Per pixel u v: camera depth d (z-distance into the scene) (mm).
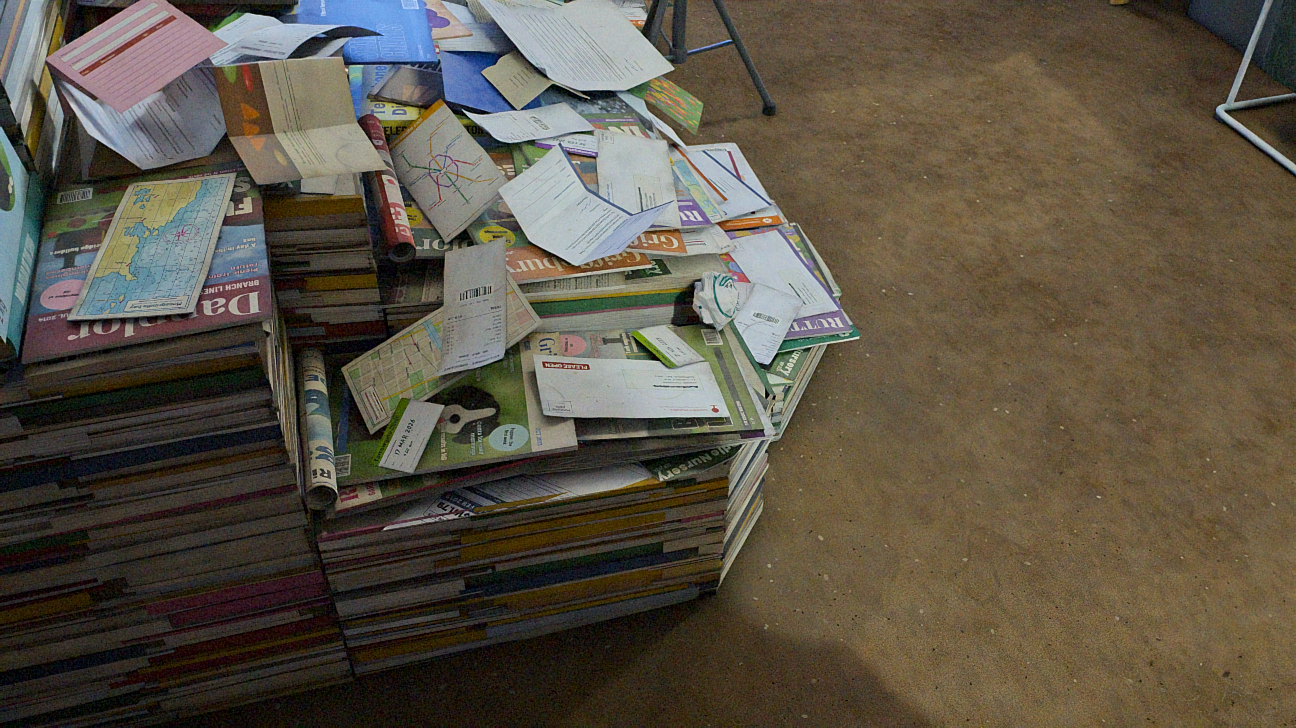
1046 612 1446
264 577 1193
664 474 1281
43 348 940
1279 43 2267
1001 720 1328
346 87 1242
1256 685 1367
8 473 1003
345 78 1242
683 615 1434
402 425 1245
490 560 1287
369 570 1235
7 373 958
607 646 1397
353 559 1218
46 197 1127
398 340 1322
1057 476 1626
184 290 997
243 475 1090
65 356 940
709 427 1297
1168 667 1385
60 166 1220
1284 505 1590
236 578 1187
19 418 969
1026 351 1832
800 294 1760
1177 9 2855
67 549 1089
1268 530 1555
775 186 2183
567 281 1424
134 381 983
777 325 1693
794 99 2443
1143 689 1362
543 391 1287
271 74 1186
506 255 1373
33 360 933
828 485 1605
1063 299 1937
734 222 1924
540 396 1278
